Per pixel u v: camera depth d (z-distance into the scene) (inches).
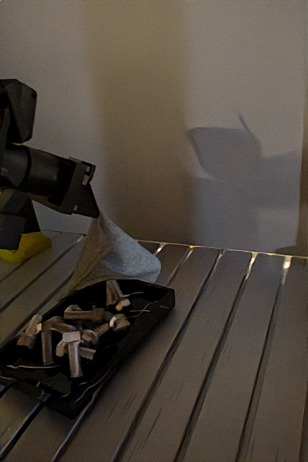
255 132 28.74
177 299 28.13
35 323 24.19
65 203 23.17
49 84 32.53
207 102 28.97
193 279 30.08
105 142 33.04
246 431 19.51
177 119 30.23
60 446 19.01
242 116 28.57
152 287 27.50
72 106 32.67
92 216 27.22
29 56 32.08
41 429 19.90
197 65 28.13
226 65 27.51
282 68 26.46
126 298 25.83
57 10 29.78
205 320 25.99
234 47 26.88
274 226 31.24
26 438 19.52
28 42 31.61
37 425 20.11
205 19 26.75
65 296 28.54
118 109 31.46
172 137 30.95
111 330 23.95
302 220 30.30
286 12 25.08
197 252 33.41
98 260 26.85
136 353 23.91
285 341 23.83
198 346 24.02
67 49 30.79
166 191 33.07
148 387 21.65
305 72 26.11
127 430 19.53
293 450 17.98
